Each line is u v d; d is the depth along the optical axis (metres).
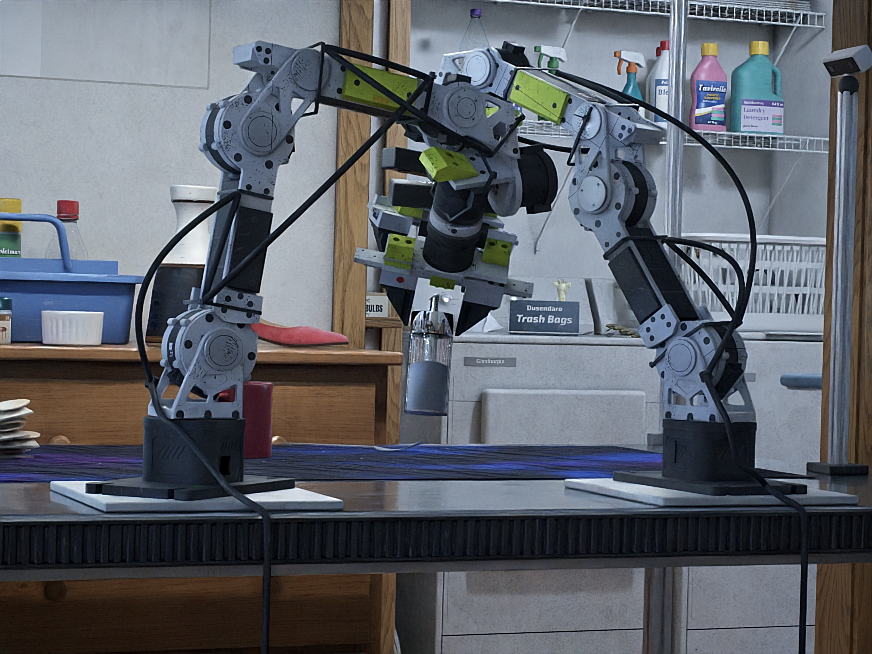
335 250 3.788
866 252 4.188
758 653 6.154
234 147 2.297
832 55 2.981
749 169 7.007
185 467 2.272
